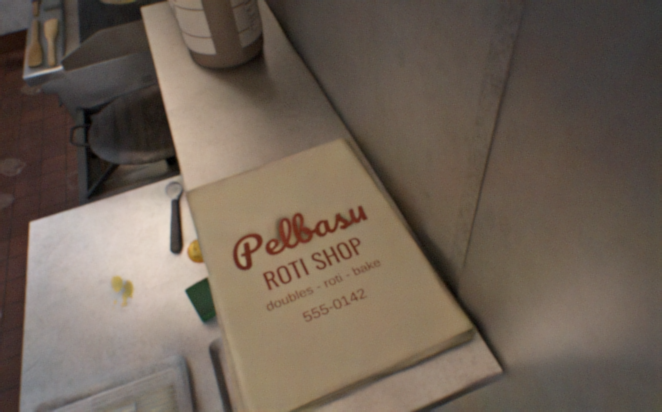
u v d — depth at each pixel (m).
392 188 0.659
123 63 2.014
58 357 1.130
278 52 0.928
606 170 0.277
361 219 0.628
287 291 0.567
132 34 1.946
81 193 1.631
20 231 2.644
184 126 0.804
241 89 0.859
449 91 0.421
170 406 1.011
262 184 0.686
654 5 0.217
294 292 0.566
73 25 2.228
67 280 1.274
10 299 2.354
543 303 0.388
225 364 1.081
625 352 0.313
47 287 1.264
